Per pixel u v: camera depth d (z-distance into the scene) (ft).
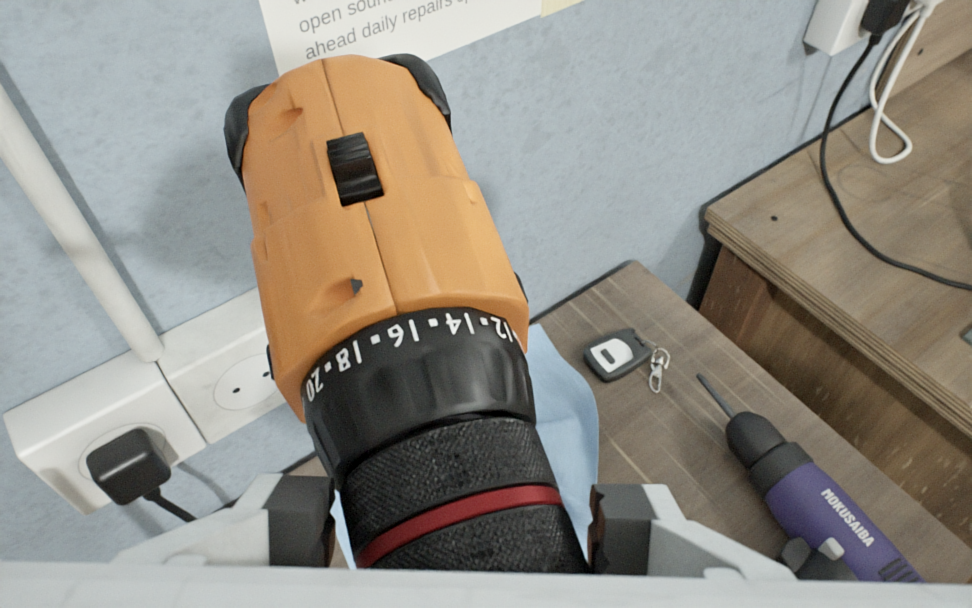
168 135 1.251
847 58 2.742
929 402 2.301
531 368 2.297
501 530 0.405
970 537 2.701
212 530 0.378
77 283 1.327
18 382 1.386
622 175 2.275
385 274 0.470
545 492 0.440
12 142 1.036
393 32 1.395
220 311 1.557
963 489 2.621
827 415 3.031
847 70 2.812
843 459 2.132
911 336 2.328
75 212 1.175
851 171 2.829
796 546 1.846
